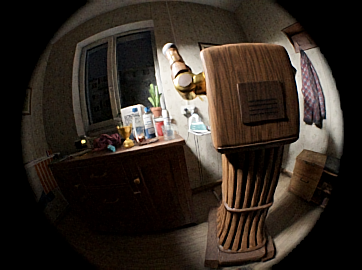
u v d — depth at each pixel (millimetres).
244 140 262
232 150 280
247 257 224
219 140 283
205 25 875
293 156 809
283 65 179
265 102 222
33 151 389
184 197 613
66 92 679
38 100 478
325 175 317
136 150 496
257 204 308
